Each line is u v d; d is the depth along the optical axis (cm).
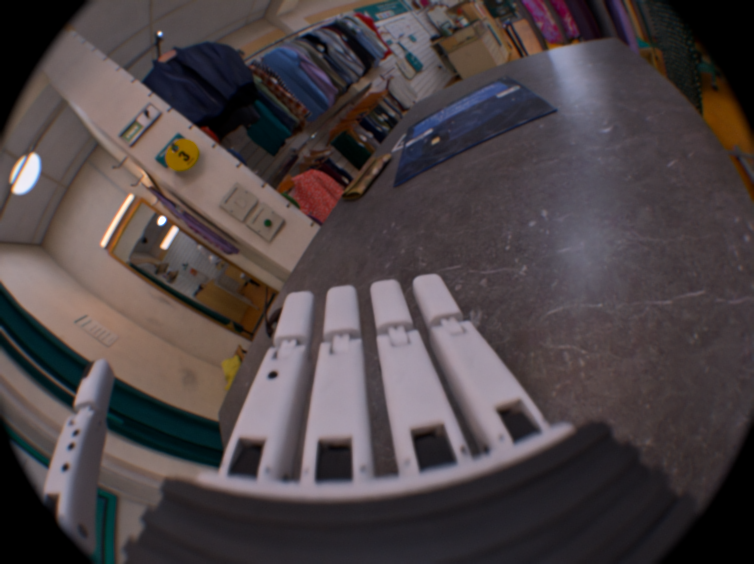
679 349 5.9
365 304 28.9
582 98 19.8
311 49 128.5
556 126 21.5
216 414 107.5
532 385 12.3
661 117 9.5
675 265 7.6
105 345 75.1
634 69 12.8
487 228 22.1
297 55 126.2
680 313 6.5
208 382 136.8
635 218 11.1
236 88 76.1
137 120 33.1
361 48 163.6
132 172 105.2
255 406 5.1
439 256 24.7
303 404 6.3
